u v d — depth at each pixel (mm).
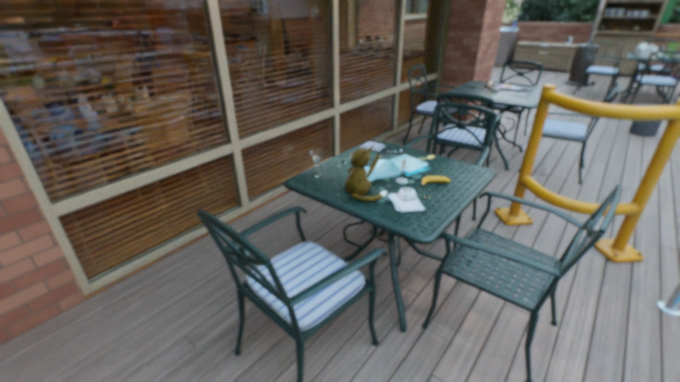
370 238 2158
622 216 2901
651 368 1710
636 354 1778
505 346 1829
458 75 5016
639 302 2081
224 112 2613
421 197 1759
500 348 1819
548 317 1991
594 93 6661
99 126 2897
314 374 1705
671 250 2503
